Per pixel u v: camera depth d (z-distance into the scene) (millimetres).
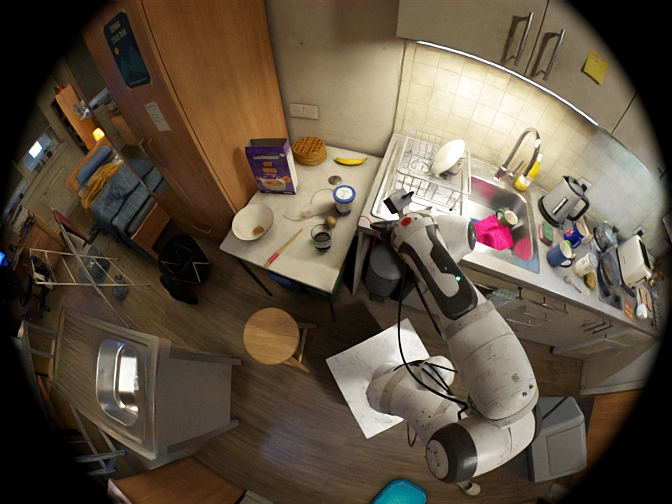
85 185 1735
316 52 810
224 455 1047
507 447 185
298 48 808
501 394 210
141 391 558
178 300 1461
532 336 1148
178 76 491
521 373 212
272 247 969
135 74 433
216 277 1701
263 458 1063
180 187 1064
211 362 1011
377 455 1077
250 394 1288
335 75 895
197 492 670
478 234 906
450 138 955
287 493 929
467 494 821
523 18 244
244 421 1191
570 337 951
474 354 270
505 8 249
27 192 1222
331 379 1346
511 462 634
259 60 788
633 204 539
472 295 302
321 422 1205
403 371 547
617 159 482
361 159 1171
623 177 509
